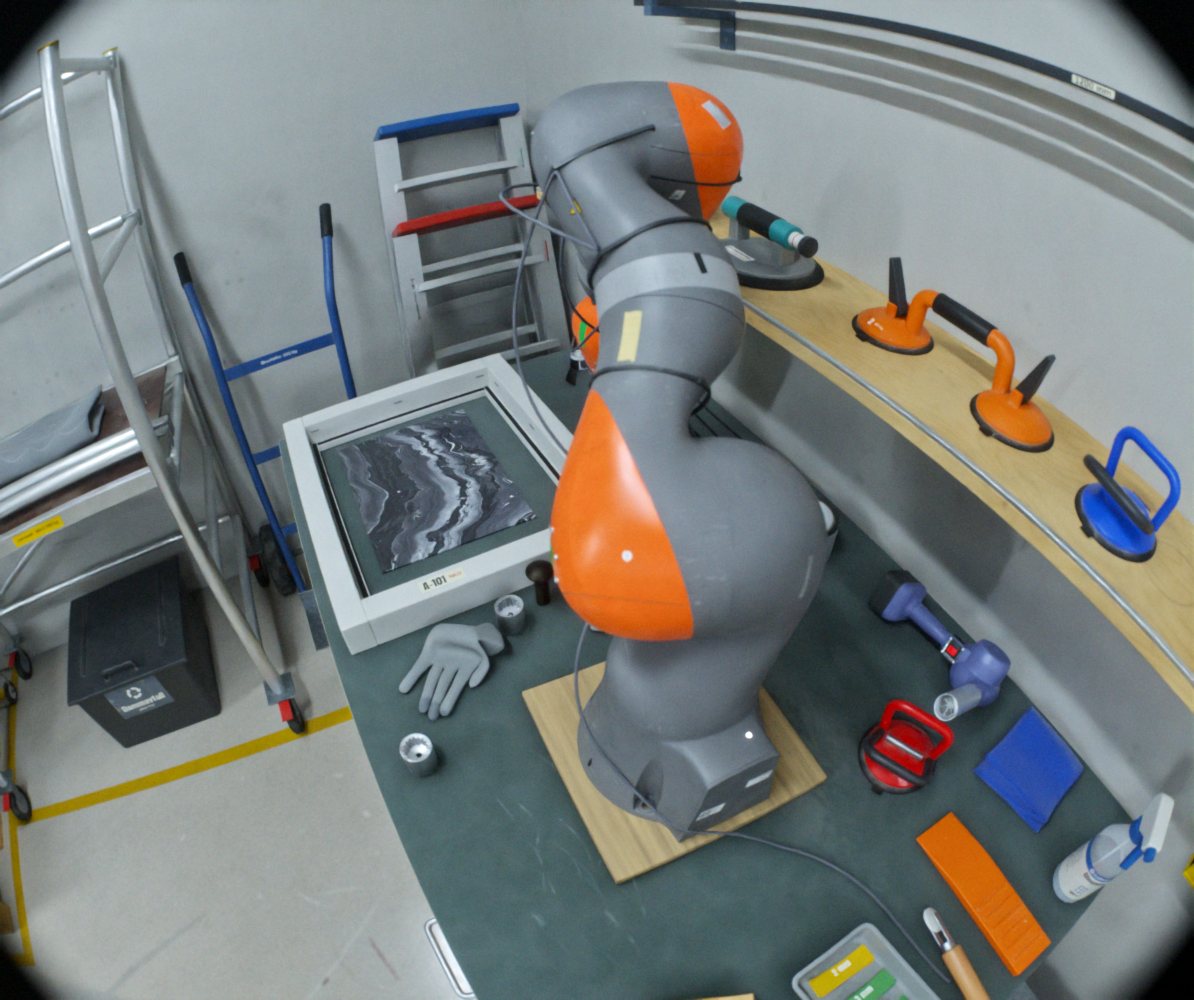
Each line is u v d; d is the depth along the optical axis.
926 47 0.633
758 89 0.954
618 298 0.572
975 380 0.737
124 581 1.772
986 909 0.607
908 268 0.855
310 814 1.579
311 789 1.637
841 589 1.033
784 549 0.520
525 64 1.636
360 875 1.460
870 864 0.697
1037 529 0.544
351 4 1.286
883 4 0.648
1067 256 0.603
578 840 0.749
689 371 0.547
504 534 1.139
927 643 0.944
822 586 1.040
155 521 1.925
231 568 2.199
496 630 0.948
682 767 0.679
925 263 0.822
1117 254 0.534
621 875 0.699
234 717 1.790
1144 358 0.550
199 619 1.951
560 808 0.782
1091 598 0.496
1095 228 0.548
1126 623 0.459
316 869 1.459
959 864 0.664
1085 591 0.502
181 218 1.435
